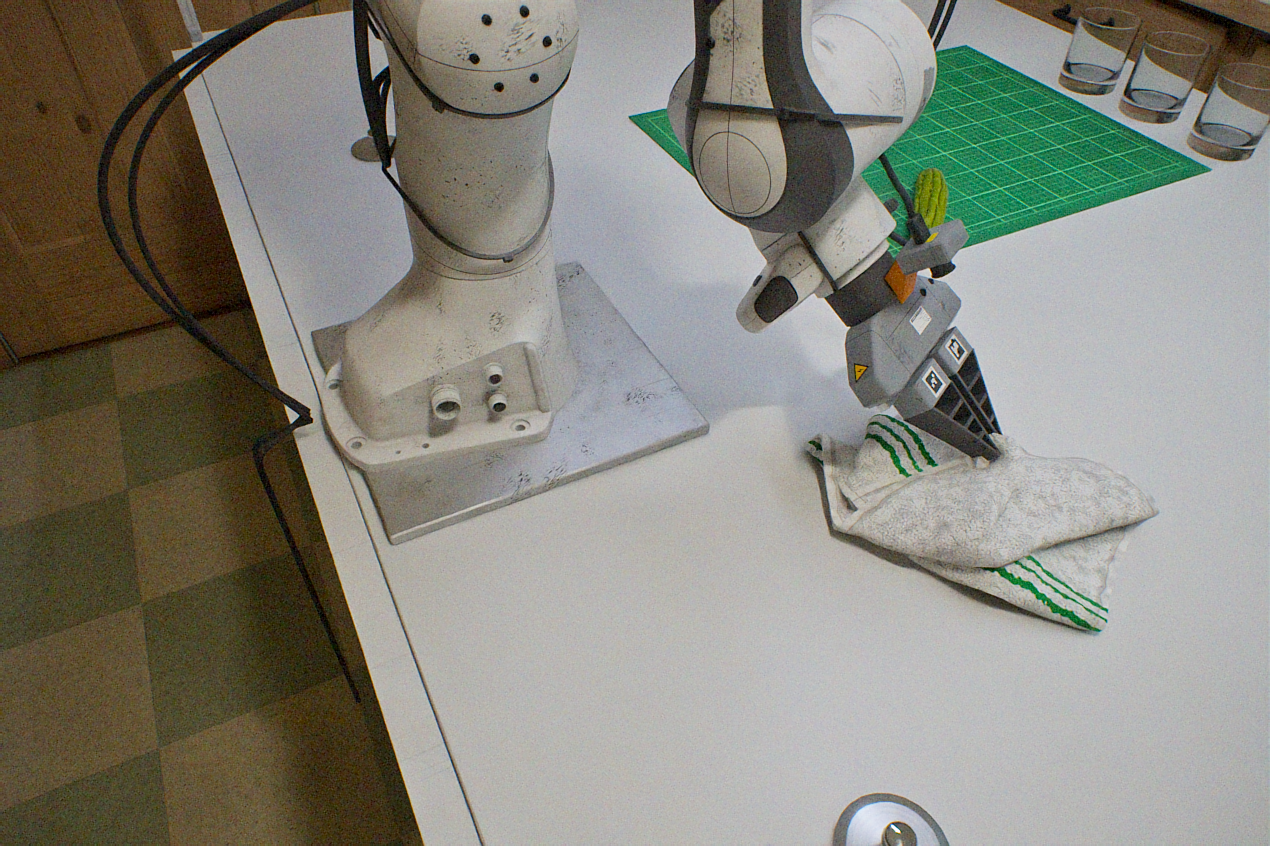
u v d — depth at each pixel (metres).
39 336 2.032
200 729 1.408
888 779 0.537
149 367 2.043
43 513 1.724
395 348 0.678
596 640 0.605
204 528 1.702
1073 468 0.667
